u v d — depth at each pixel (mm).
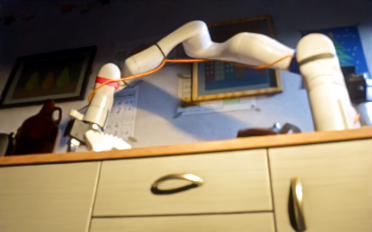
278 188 973
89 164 1201
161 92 1946
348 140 998
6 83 2363
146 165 1138
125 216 1054
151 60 1543
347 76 1288
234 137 1652
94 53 2283
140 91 1993
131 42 2266
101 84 1494
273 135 1129
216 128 1709
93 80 2152
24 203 1175
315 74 1171
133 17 2418
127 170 1146
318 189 939
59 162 1241
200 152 1110
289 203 939
